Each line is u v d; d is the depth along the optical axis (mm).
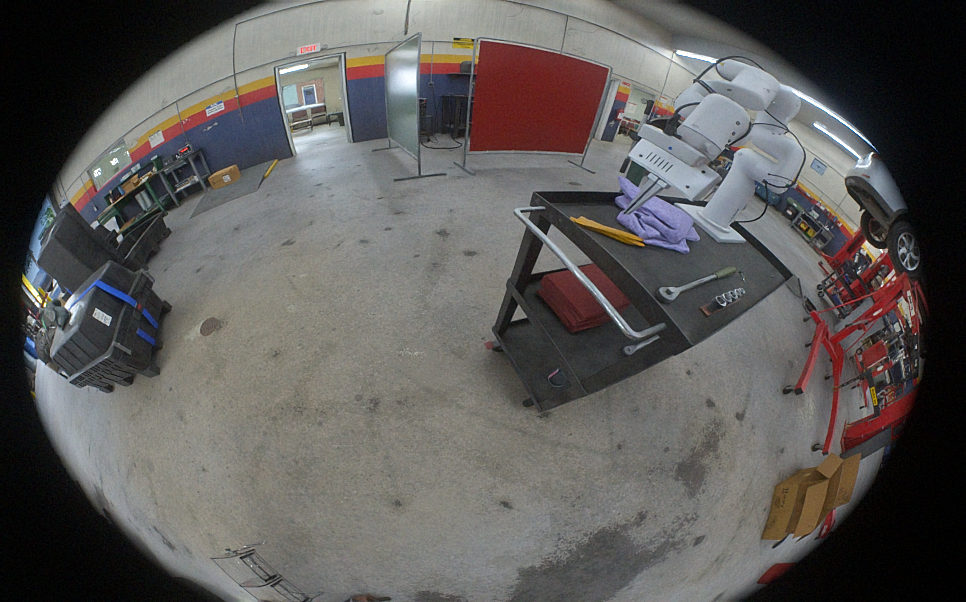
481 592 425
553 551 579
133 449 476
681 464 799
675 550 476
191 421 744
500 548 598
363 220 1679
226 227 1677
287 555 432
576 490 764
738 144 200
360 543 564
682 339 278
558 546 595
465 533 643
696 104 177
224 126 1739
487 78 1362
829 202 2591
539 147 2309
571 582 443
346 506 670
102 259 676
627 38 1429
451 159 2540
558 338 661
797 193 3778
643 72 2444
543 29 1485
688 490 705
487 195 1971
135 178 1171
